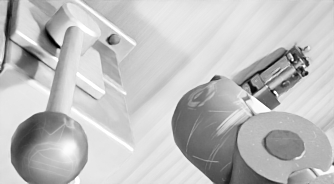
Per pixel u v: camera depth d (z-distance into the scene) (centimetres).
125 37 54.6
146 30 55.4
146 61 56.7
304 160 17.9
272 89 56.7
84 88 43.5
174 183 63.1
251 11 56.0
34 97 39.9
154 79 57.6
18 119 40.4
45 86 40.0
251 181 17.8
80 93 43.0
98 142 42.0
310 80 60.0
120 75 51.5
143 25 55.2
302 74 57.4
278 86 56.6
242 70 58.5
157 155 61.3
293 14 56.7
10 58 39.4
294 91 60.3
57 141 28.1
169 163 61.9
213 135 18.8
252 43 57.4
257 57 58.1
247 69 58.5
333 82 60.4
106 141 42.0
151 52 56.4
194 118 19.2
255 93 56.3
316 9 56.8
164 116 59.5
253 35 57.0
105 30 54.0
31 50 41.7
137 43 55.8
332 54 59.0
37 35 42.7
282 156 17.8
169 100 58.8
